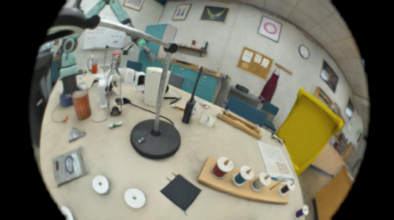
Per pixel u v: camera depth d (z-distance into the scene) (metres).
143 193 0.146
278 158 0.381
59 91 0.176
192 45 2.105
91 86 0.392
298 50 1.224
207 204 0.167
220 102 2.426
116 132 0.255
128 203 0.103
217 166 0.222
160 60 2.124
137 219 0.086
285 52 1.417
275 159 0.370
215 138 0.411
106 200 0.083
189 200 0.165
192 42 2.040
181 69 1.995
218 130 0.472
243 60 1.897
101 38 1.132
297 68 1.393
